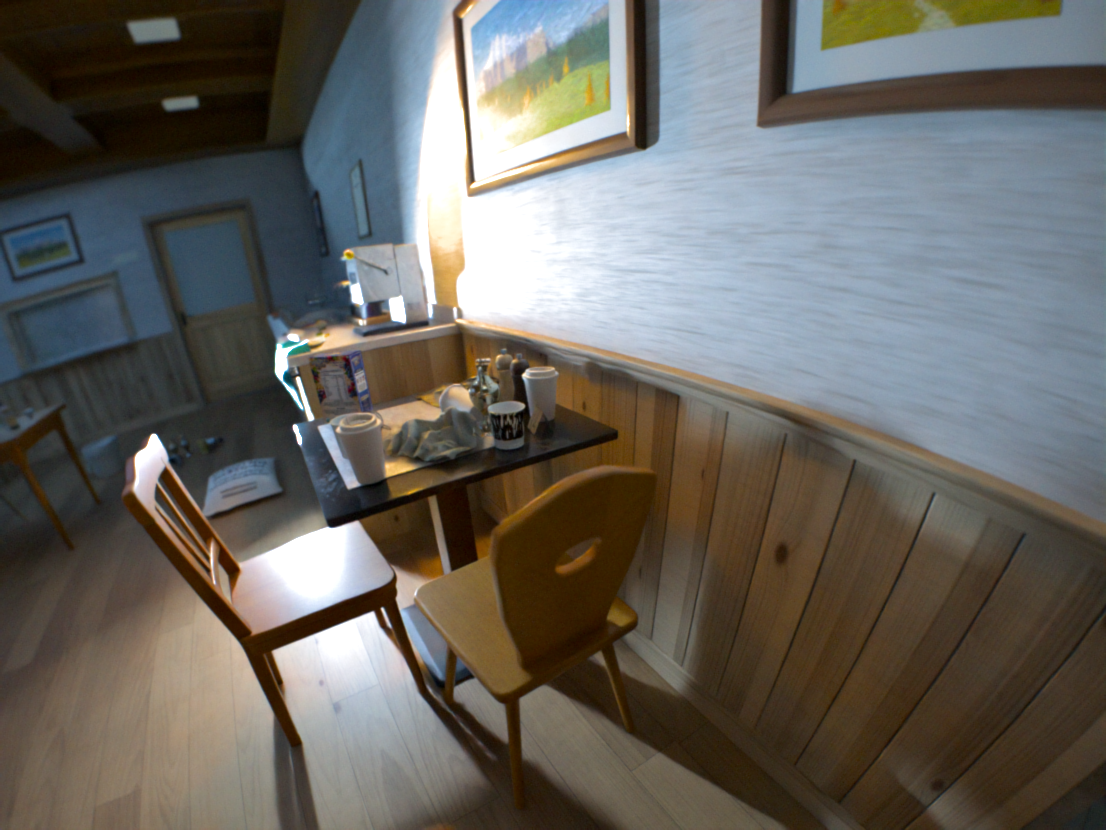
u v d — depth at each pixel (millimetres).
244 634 968
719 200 716
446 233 1677
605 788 1098
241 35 2037
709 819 1006
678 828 996
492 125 1154
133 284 3655
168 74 2066
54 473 3358
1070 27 244
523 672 874
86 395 3814
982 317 459
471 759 1183
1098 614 418
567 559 1172
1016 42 290
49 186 2780
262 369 4872
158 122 2920
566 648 921
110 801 1009
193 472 3001
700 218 764
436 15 1168
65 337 3574
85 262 3307
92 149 2641
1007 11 279
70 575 1964
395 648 1538
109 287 3629
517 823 1031
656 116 738
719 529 994
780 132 574
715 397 872
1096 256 329
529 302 1357
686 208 779
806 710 924
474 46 1068
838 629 799
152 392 4200
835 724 862
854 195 531
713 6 546
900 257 517
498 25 952
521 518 625
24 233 2866
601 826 1015
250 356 4737
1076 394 395
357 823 1027
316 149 3228
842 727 847
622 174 869
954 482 536
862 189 518
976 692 588
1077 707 456
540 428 1146
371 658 1501
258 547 2109
